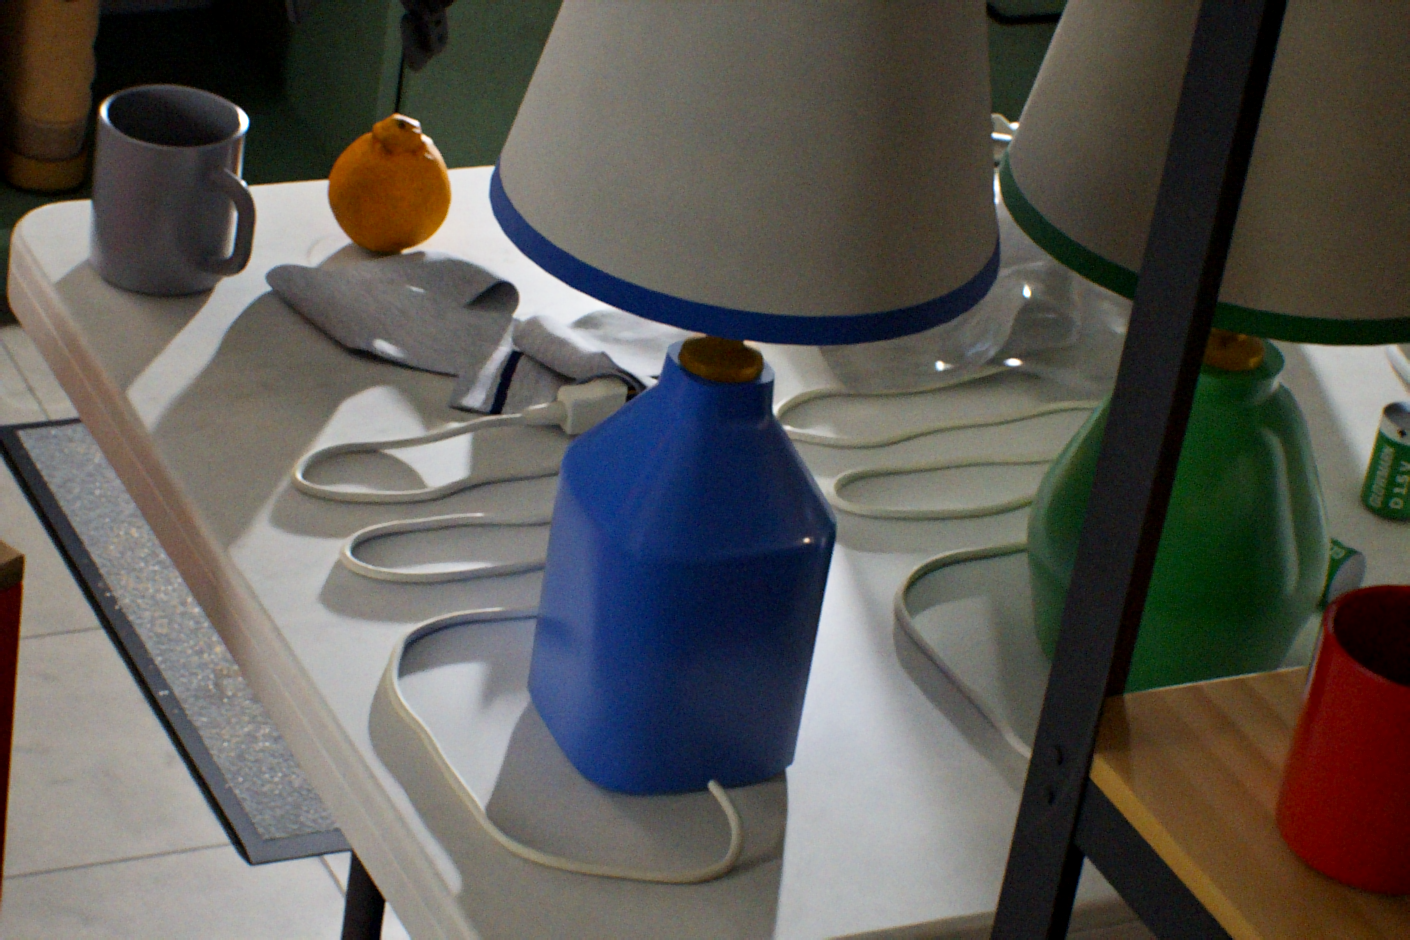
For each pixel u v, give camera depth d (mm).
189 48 4062
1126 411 1584
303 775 3175
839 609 2101
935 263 1771
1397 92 1833
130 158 2242
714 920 1856
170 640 3313
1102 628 1617
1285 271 1859
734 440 1874
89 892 3022
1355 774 1554
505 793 1919
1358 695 1541
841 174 1729
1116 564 1603
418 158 2339
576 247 1762
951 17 1739
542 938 1826
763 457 1879
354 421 2198
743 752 1936
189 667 3283
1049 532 2039
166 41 4069
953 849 1930
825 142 1723
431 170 2341
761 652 1907
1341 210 1849
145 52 4040
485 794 1916
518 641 2033
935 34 1733
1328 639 1554
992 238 1818
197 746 3191
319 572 2063
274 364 2239
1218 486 1992
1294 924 1555
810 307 1745
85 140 3857
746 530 1873
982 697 2038
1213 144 1510
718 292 1741
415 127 2339
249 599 2037
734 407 1870
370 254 2365
